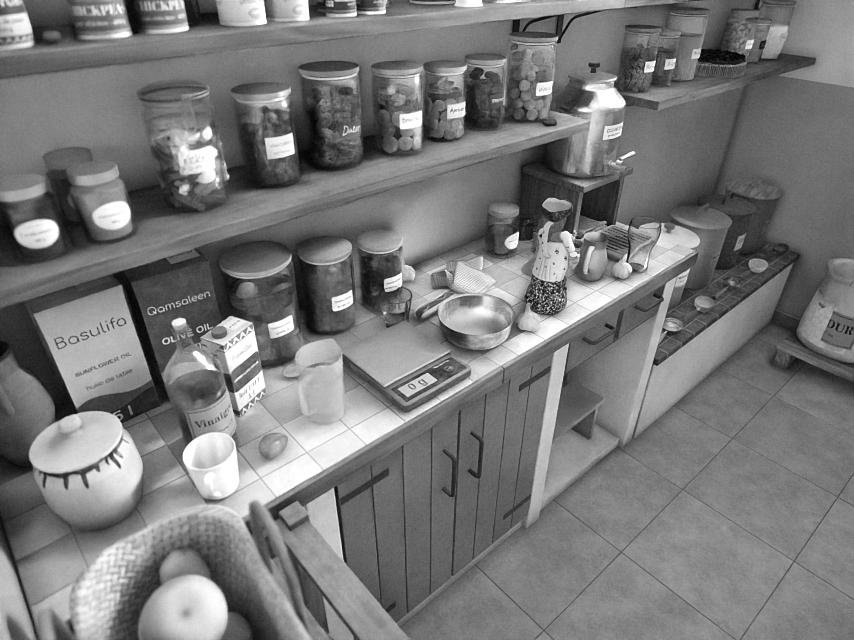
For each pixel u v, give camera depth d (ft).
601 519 6.749
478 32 5.124
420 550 5.138
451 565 5.704
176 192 3.388
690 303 8.119
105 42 2.598
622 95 6.143
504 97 5.242
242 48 2.959
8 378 3.286
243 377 3.898
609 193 6.430
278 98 3.534
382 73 4.037
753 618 5.756
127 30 2.750
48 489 2.966
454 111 4.520
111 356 3.671
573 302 5.251
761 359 9.324
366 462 3.791
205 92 3.259
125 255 3.018
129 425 3.909
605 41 6.357
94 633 2.263
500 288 5.453
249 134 3.603
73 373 3.549
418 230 5.677
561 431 6.794
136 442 3.778
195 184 3.407
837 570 6.193
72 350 3.487
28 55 2.395
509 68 5.036
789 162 9.076
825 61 8.242
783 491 7.091
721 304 8.101
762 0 7.781
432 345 4.474
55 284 2.850
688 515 6.795
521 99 5.086
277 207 3.526
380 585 4.932
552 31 5.738
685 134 8.506
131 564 2.557
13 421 3.312
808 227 9.209
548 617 5.768
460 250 6.106
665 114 7.877
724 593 5.979
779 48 7.896
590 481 7.222
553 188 6.056
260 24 3.110
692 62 6.565
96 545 3.134
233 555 2.705
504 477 5.645
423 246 5.820
